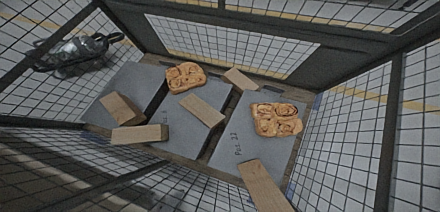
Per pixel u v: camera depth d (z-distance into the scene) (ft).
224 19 1.756
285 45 3.740
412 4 3.709
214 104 2.237
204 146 2.242
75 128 2.694
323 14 4.053
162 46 2.986
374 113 2.922
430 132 2.714
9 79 1.694
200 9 1.757
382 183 1.047
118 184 1.248
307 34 1.579
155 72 2.554
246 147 1.961
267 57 3.639
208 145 2.507
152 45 3.081
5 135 3.353
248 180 1.483
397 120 1.150
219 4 1.626
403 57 1.358
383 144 1.165
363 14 3.943
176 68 2.413
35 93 3.751
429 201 2.333
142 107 2.310
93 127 2.798
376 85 3.145
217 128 2.609
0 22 5.040
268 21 1.625
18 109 3.601
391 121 1.190
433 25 1.198
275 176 1.805
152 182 2.743
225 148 1.977
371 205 2.368
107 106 2.041
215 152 1.966
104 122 2.260
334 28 1.466
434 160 2.540
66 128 2.506
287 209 1.175
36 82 3.889
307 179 2.574
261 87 2.856
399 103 1.205
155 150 2.542
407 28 1.276
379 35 1.395
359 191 2.451
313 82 2.546
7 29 4.861
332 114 2.977
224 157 1.934
